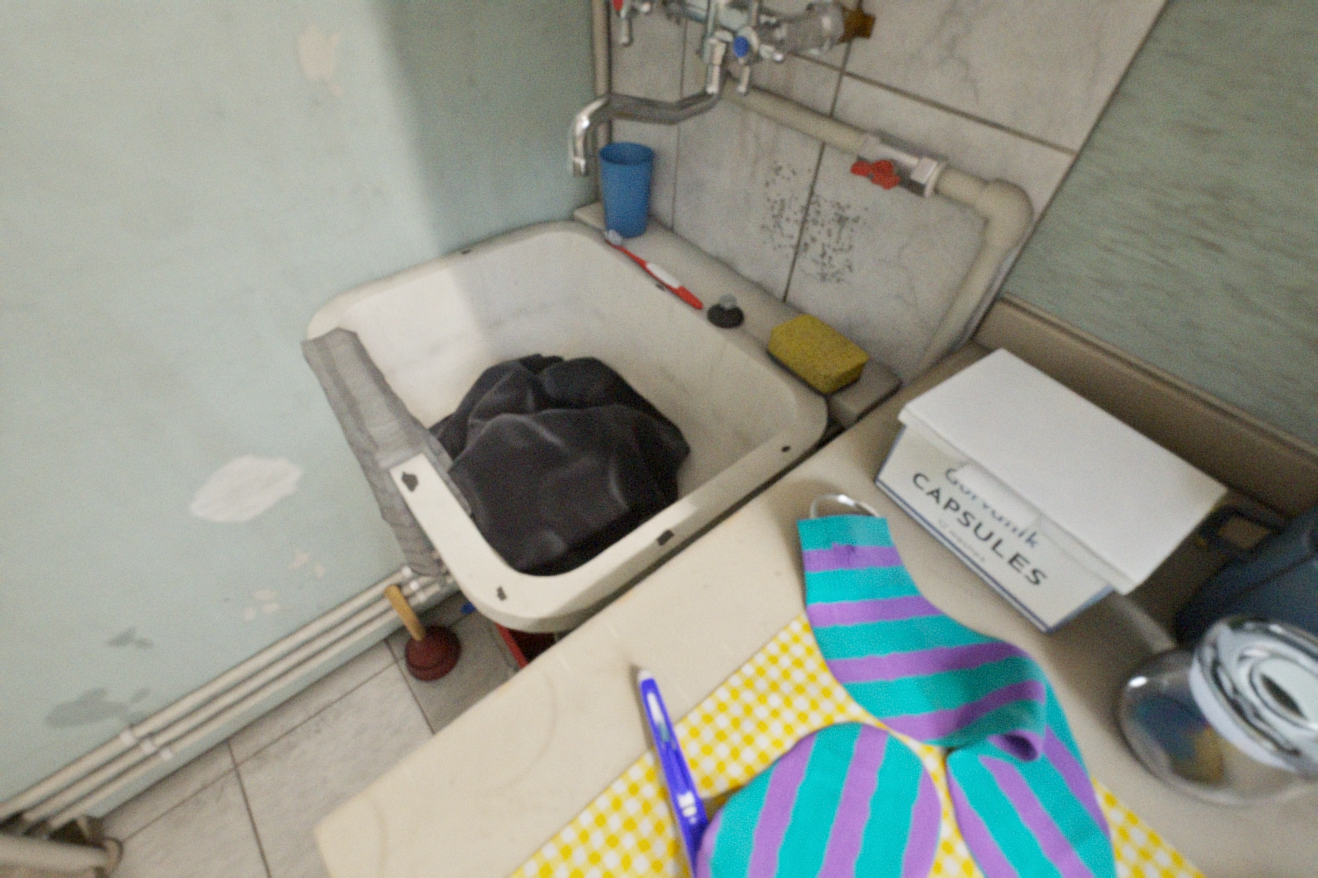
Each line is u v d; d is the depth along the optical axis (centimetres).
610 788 28.1
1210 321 39.4
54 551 67.3
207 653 91.9
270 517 83.9
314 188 61.9
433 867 25.9
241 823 98.7
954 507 35.5
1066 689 31.9
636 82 71.3
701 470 72.4
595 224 79.3
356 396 55.1
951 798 28.2
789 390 58.6
